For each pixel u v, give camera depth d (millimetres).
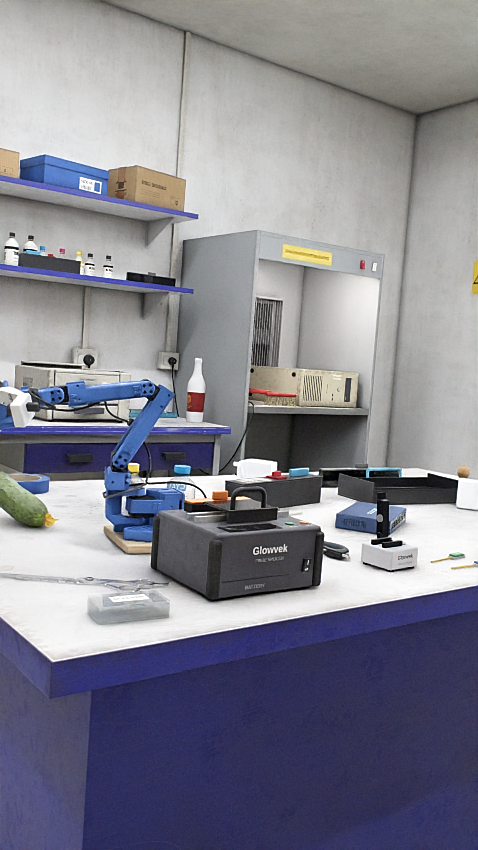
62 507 1467
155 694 932
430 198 4711
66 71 3482
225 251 3633
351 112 4487
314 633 950
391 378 4916
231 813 1023
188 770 973
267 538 1002
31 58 3385
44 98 3437
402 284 4881
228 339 3607
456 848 1328
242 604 968
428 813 1271
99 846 909
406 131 4761
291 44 3872
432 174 4701
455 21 3488
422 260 4756
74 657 765
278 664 1043
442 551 1333
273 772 1059
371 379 3960
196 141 3909
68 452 3024
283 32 3737
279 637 917
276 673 1043
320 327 4264
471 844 1353
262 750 1043
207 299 3747
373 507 1545
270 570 1010
